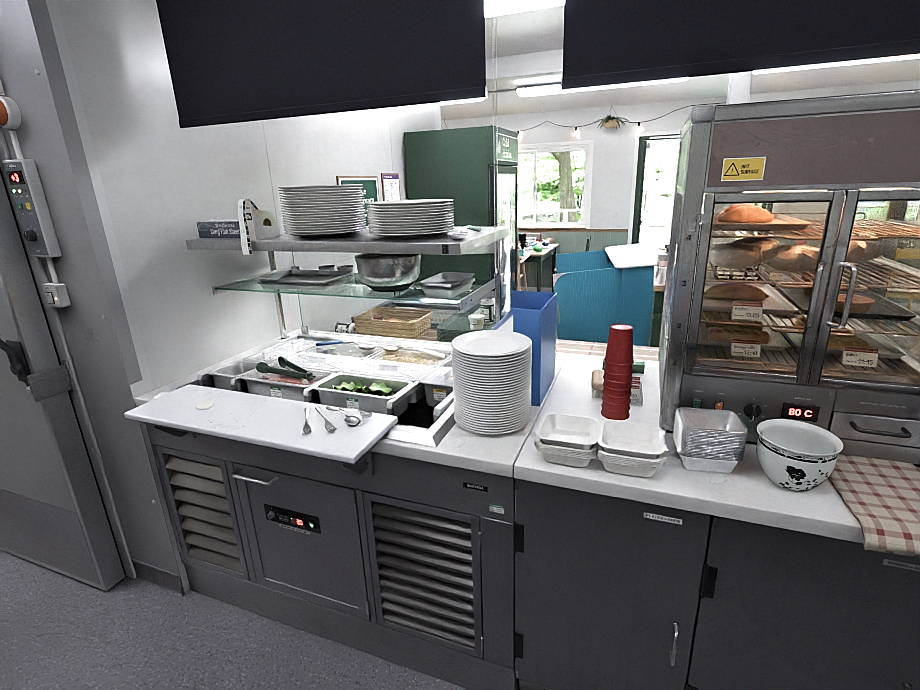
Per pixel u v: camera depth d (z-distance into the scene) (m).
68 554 2.040
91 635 1.836
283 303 2.415
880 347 1.326
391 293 3.435
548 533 1.274
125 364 1.694
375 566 1.560
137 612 1.930
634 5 1.132
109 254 1.614
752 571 1.104
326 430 1.370
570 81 1.224
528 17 2.723
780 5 1.040
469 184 3.289
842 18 1.011
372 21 1.361
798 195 1.079
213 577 1.935
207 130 1.929
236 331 2.149
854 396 1.161
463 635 1.534
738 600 1.137
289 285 1.781
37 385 1.709
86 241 1.565
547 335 1.578
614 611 1.273
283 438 1.334
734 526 1.087
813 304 1.092
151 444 1.802
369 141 3.017
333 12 1.393
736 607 1.145
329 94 1.473
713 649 1.201
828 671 1.110
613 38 1.167
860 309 1.275
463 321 2.397
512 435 1.384
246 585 1.869
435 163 3.330
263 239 1.705
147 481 1.853
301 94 1.506
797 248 1.271
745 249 1.329
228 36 1.536
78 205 1.528
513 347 1.380
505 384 1.333
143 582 2.077
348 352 2.205
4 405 1.863
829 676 1.113
